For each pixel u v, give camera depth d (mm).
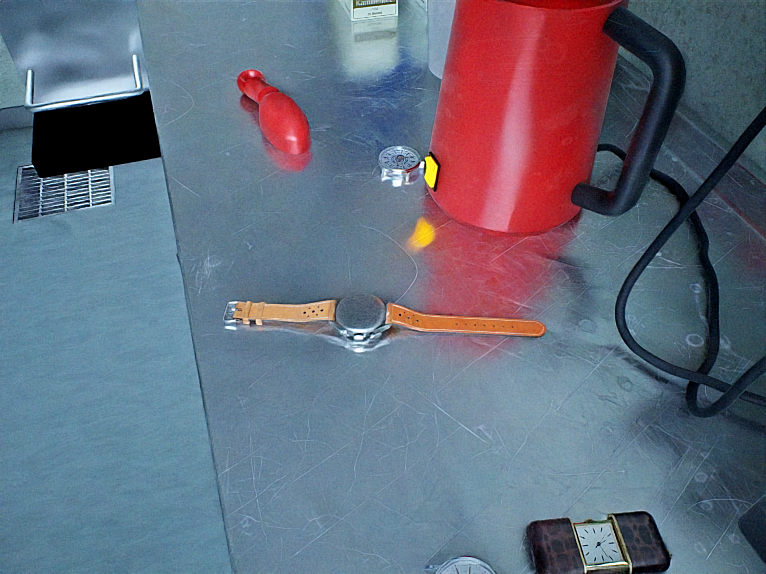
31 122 2212
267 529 361
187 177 584
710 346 449
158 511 1278
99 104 2235
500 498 375
